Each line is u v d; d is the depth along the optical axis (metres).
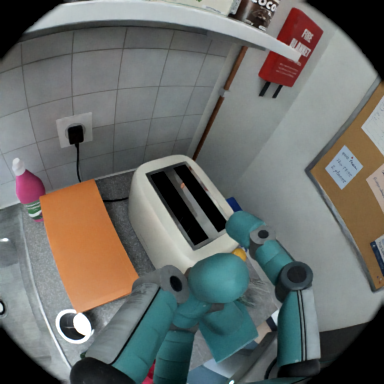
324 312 0.815
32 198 0.379
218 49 0.397
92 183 0.436
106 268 0.342
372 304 0.530
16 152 0.348
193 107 0.544
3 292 0.414
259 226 0.142
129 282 0.340
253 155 1.047
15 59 0.191
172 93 0.467
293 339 0.068
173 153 0.686
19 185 0.336
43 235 0.446
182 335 0.108
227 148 0.854
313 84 0.647
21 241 0.409
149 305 0.073
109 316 0.390
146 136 0.556
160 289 0.083
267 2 0.194
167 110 0.510
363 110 0.485
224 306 0.115
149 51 0.337
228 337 0.421
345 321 0.672
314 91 0.658
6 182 0.386
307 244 0.901
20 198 0.359
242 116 0.704
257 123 0.793
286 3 0.302
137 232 0.495
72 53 0.258
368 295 0.563
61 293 0.382
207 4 0.196
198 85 0.480
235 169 1.086
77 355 0.301
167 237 0.356
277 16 0.345
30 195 0.369
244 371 0.388
